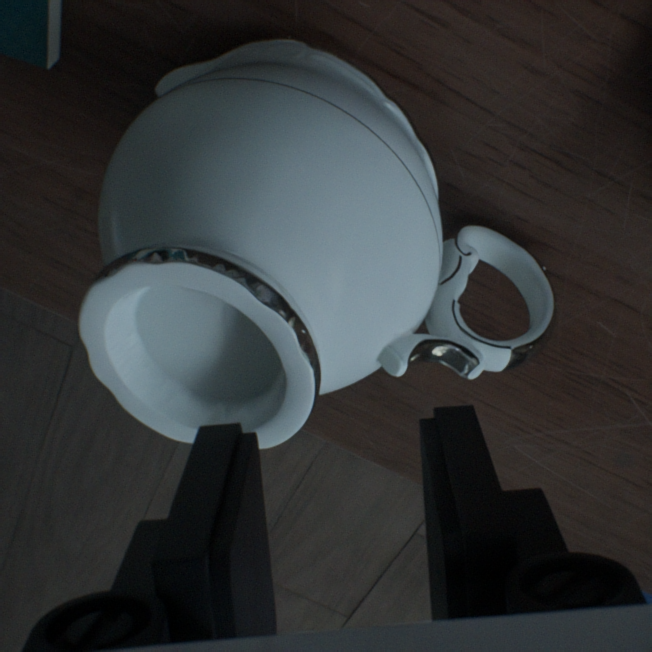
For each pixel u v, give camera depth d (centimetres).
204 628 10.7
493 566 10.8
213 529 11.3
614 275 34.8
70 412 162.3
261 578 13.5
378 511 161.4
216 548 11.0
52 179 37.3
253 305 25.0
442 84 31.9
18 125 36.1
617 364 37.1
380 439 41.9
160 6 32.2
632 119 31.3
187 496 12.0
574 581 10.4
